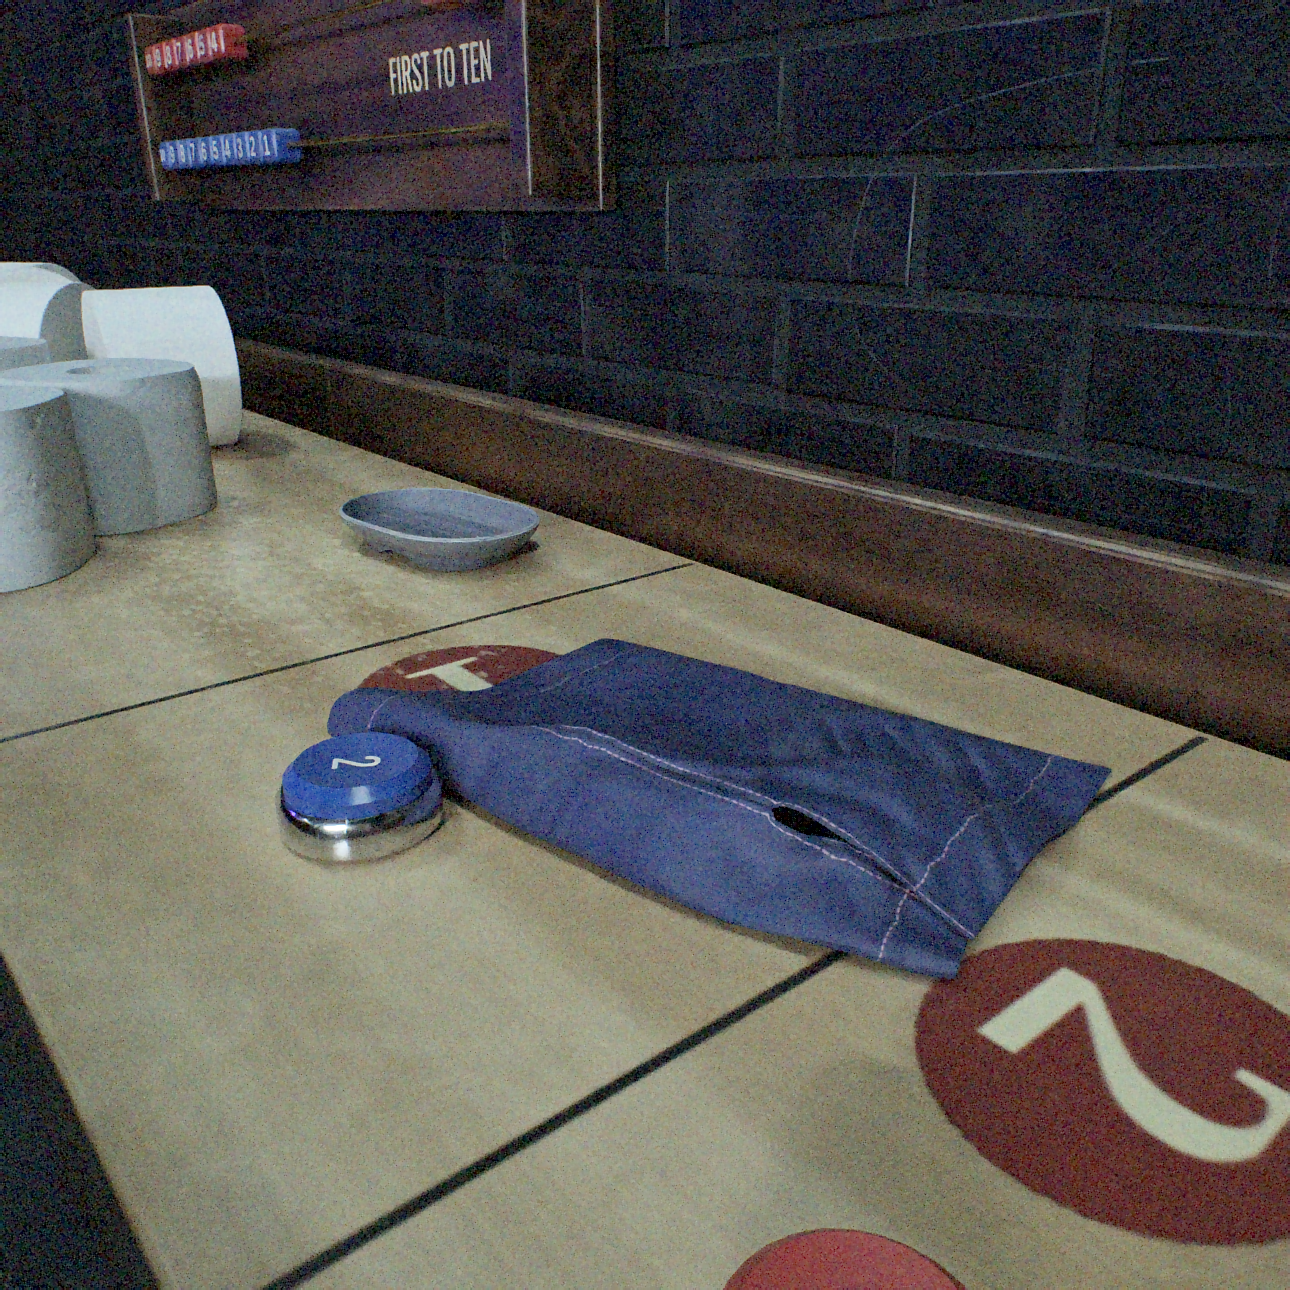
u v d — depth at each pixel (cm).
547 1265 22.2
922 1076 27.0
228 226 139.5
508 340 98.0
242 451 95.8
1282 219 49.3
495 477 94.9
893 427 68.2
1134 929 32.5
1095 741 43.8
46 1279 29.4
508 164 89.1
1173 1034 28.3
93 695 48.1
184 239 152.3
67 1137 29.2
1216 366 52.9
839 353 70.1
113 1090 26.6
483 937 32.2
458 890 34.4
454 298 103.1
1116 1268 22.1
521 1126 25.6
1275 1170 24.3
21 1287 29.2
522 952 31.5
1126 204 54.4
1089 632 55.4
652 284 82.1
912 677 49.8
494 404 92.6
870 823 33.4
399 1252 22.5
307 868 35.5
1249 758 42.5
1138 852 36.3
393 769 36.6
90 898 34.0
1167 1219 23.2
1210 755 42.7
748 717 44.8
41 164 196.6
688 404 82.0
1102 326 56.7
